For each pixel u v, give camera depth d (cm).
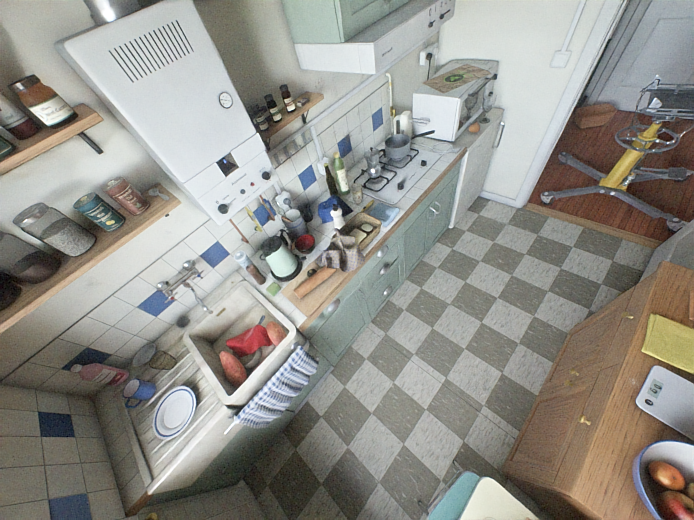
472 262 215.3
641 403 78.5
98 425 112.5
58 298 95.9
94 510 85.4
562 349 153.6
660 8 222.3
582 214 218.0
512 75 173.6
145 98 71.5
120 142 88.4
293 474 159.2
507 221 231.0
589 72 152.0
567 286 186.9
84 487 88.6
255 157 103.3
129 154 91.6
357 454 157.7
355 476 151.9
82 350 109.5
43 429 93.5
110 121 84.3
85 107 73.0
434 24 109.5
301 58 117.7
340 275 128.7
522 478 108.3
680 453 68.5
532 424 129.9
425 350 183.6
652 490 68.8
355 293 150.0
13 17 63.5
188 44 72.8
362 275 145.6
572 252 200.8
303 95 127.6
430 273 218.2
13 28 64.2
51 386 107.2
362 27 100.5
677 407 76.2
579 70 150.1
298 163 146.5
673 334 87.1
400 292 214.3
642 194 216.2
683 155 229.3
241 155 98.6
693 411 75.0
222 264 140.8
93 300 104.5
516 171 216.1
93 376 110.8
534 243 212.6
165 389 117.4
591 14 134.3
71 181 84.1
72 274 79.0
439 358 178.5
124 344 121.7
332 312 139.7
